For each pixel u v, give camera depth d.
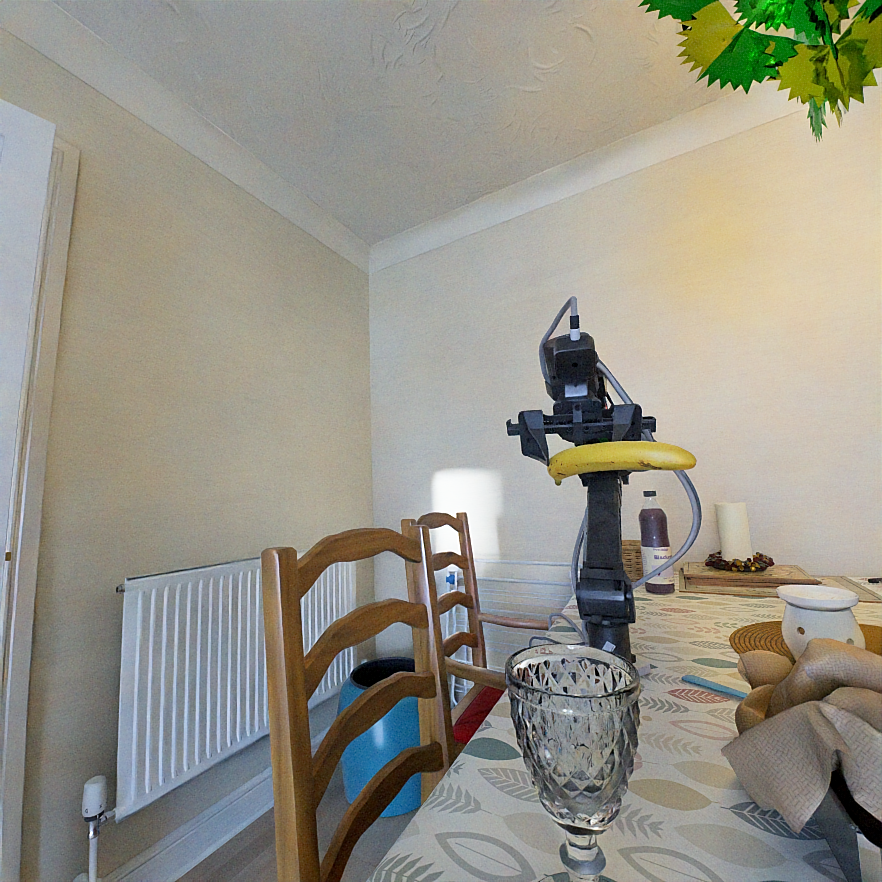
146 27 1.093
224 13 1.074
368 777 1.327
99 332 1.126
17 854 0.854
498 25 1.138
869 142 1.229
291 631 0.492
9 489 0.823
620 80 1.308
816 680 0.326
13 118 0.890
